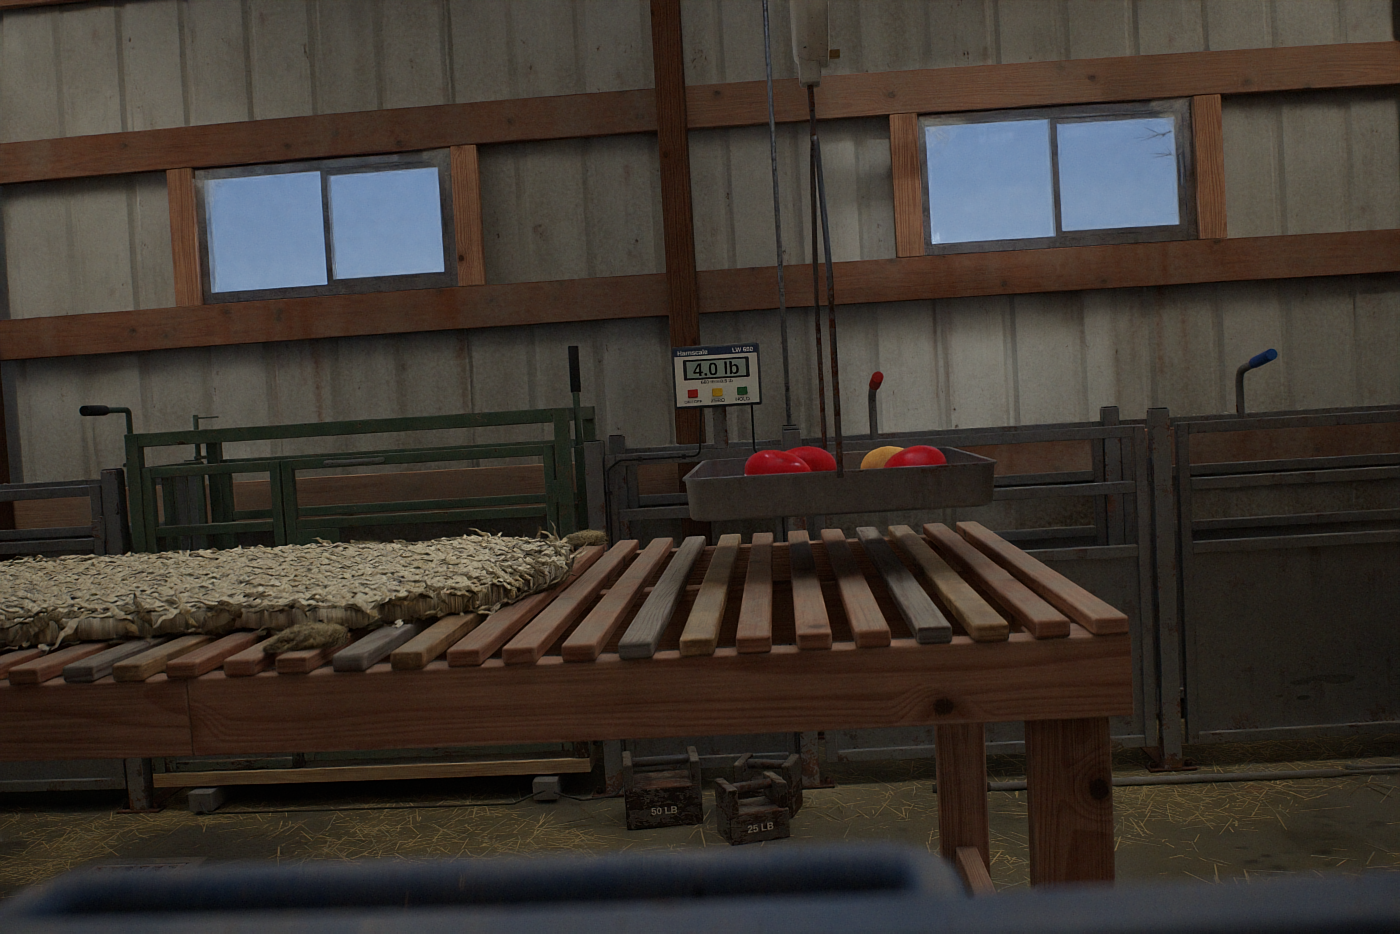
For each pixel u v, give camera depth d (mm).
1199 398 4345
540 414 3642
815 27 1920
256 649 1500
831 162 4373
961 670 1403
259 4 4453
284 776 3739
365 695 1442
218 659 1501
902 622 1920
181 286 4454
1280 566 3571
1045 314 4360
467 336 4483
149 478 3720
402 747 1443
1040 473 4108
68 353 4489
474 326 4404
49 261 4543
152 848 3441
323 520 3698
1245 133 4290
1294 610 3575
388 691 1440
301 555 2155
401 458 3676
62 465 4580
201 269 4477
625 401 4455
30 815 3798
